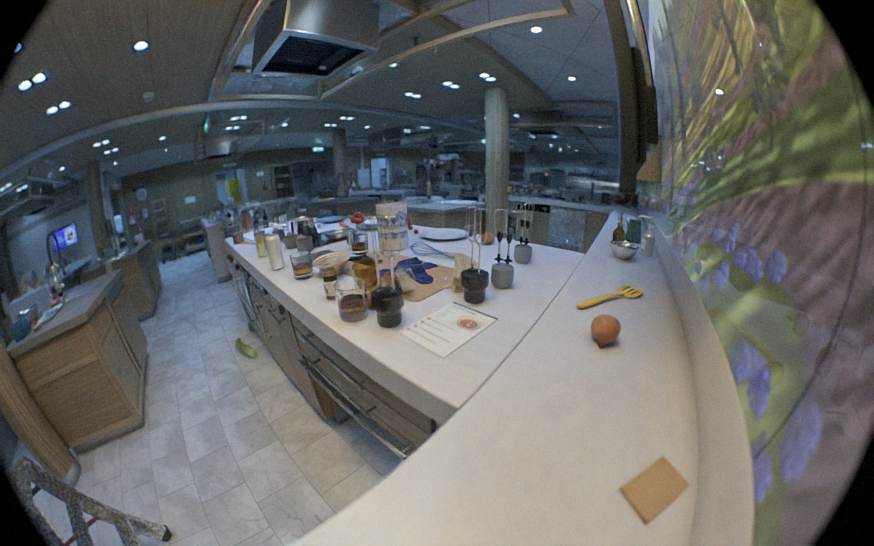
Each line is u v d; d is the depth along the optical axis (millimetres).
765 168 163
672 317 589
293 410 1385
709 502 116
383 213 1210
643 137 385
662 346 481
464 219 3242
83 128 788
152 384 1286
